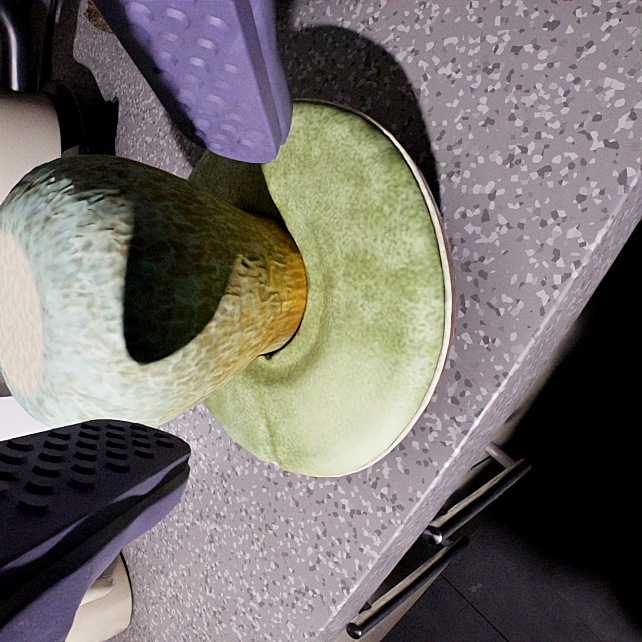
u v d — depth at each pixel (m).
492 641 1.055
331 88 0.194
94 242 0.089
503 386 0.151
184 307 0.101
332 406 0.140
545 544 0.988
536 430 0.627
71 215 0.090
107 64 0.324
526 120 0.145
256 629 0.224
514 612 1.025
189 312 0.102
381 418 0.130
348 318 0.132
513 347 0.149
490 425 0.172
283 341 0.155
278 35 0.214
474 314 0.157
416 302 0.117
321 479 0.197
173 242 0.100
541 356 0.165
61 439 0.057
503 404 0.166
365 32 0.183
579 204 0.135
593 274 0.151
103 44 0.329
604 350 0.666
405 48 0.172
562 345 0.404
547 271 0.142
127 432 0.073
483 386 0.155
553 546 0.977
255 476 0.222
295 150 0.138
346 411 0.137
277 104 0.067
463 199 0.159
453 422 0.161
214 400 0.181
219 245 0.112
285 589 0.211
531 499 1.010
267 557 0.218
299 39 0.205
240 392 0.169
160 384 0.101
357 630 0.284
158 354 0.098
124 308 0.092
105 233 0.091
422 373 0.122
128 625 0.306
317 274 0.143
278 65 0.061
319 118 0.132
